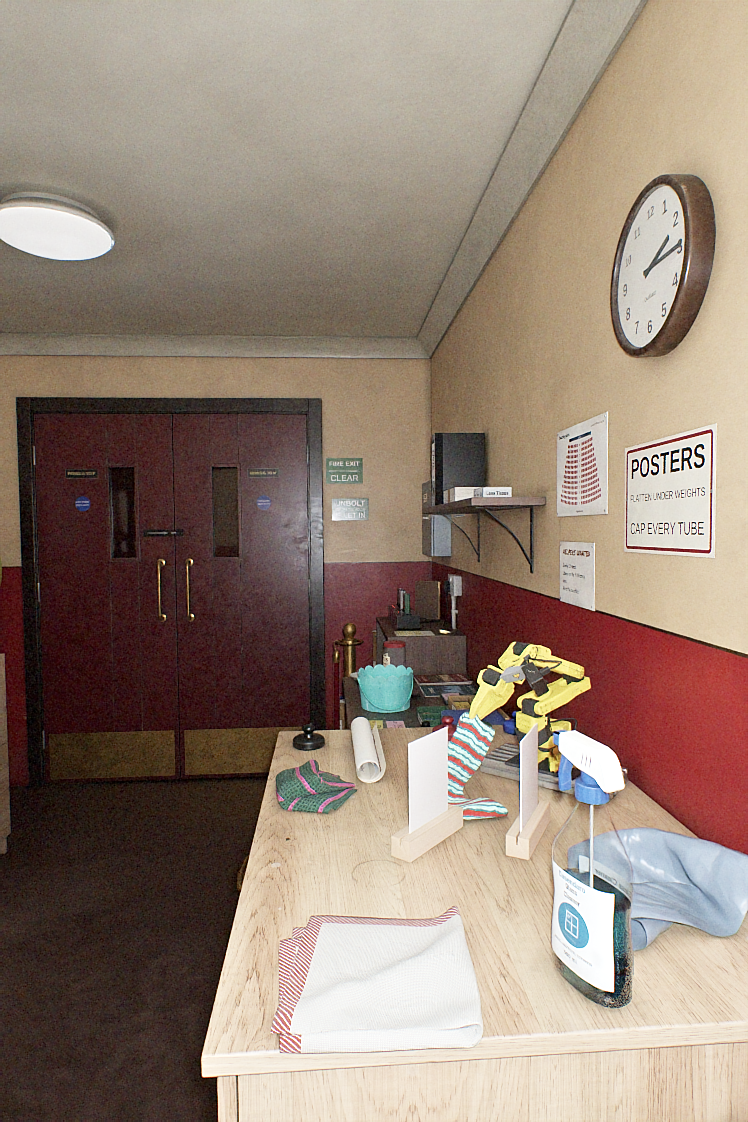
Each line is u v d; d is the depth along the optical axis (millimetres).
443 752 1064
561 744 728
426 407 3648
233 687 3645
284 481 3613
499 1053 636
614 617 1345
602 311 1384
